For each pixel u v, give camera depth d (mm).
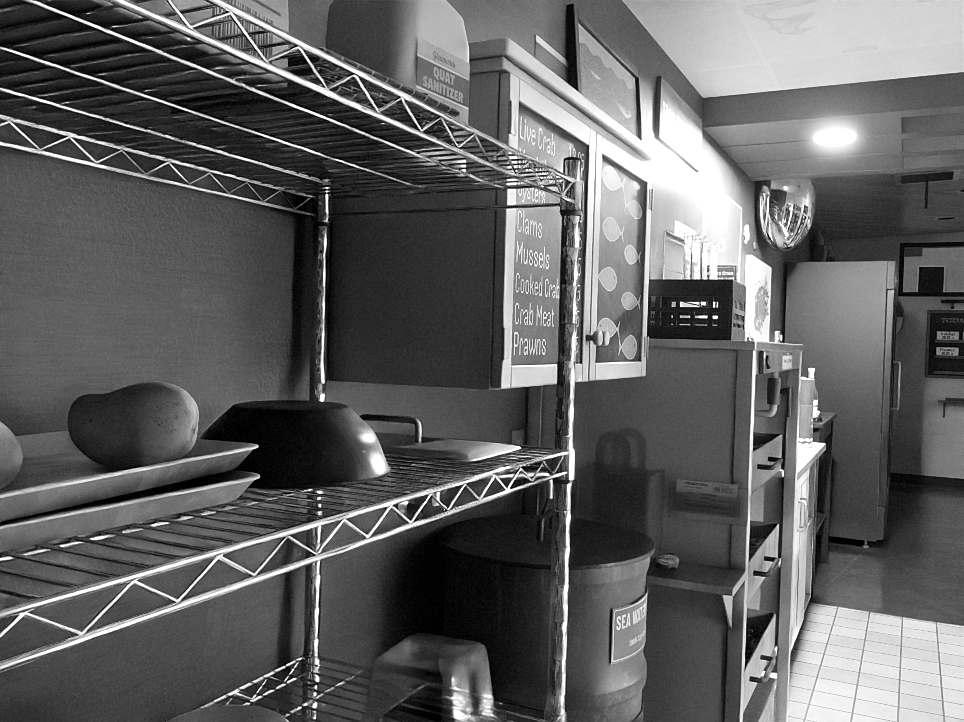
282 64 743
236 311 1225
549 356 1460
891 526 6782
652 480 1871
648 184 1933
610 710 1548
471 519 1849
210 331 1181
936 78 3353
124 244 1048
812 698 3392
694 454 1969
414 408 1674
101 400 701
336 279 1412
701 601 1965
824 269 6080
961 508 7660
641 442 2024
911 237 8988
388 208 1365
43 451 786
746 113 3676
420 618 1724
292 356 1339
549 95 1427
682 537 1983
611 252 1735
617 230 1764
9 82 759
